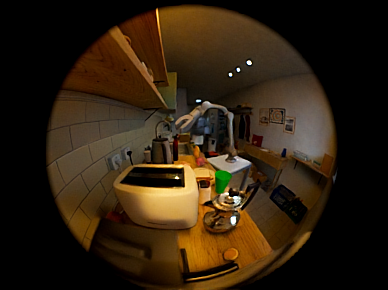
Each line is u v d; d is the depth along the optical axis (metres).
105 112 0.242
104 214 0.172
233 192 0.188
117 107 0.326
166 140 0.595
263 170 1.761
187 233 0.215
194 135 1.886
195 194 0.196
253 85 1.688
